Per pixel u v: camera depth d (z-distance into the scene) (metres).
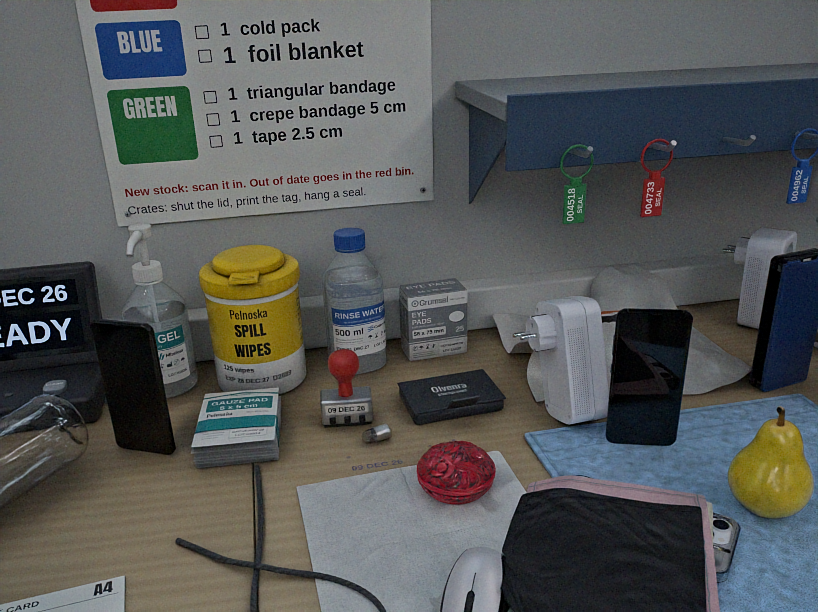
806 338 0.847
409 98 0.922
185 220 0.925
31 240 0.900
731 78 0.881
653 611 0.554
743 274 0.983
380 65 0.900
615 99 0.766
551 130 0.765
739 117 0.803
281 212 0.946
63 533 0.665
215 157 0.902
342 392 0.805
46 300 0.875
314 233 0.970
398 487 0.712
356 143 0.931
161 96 0.863
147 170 0.892
